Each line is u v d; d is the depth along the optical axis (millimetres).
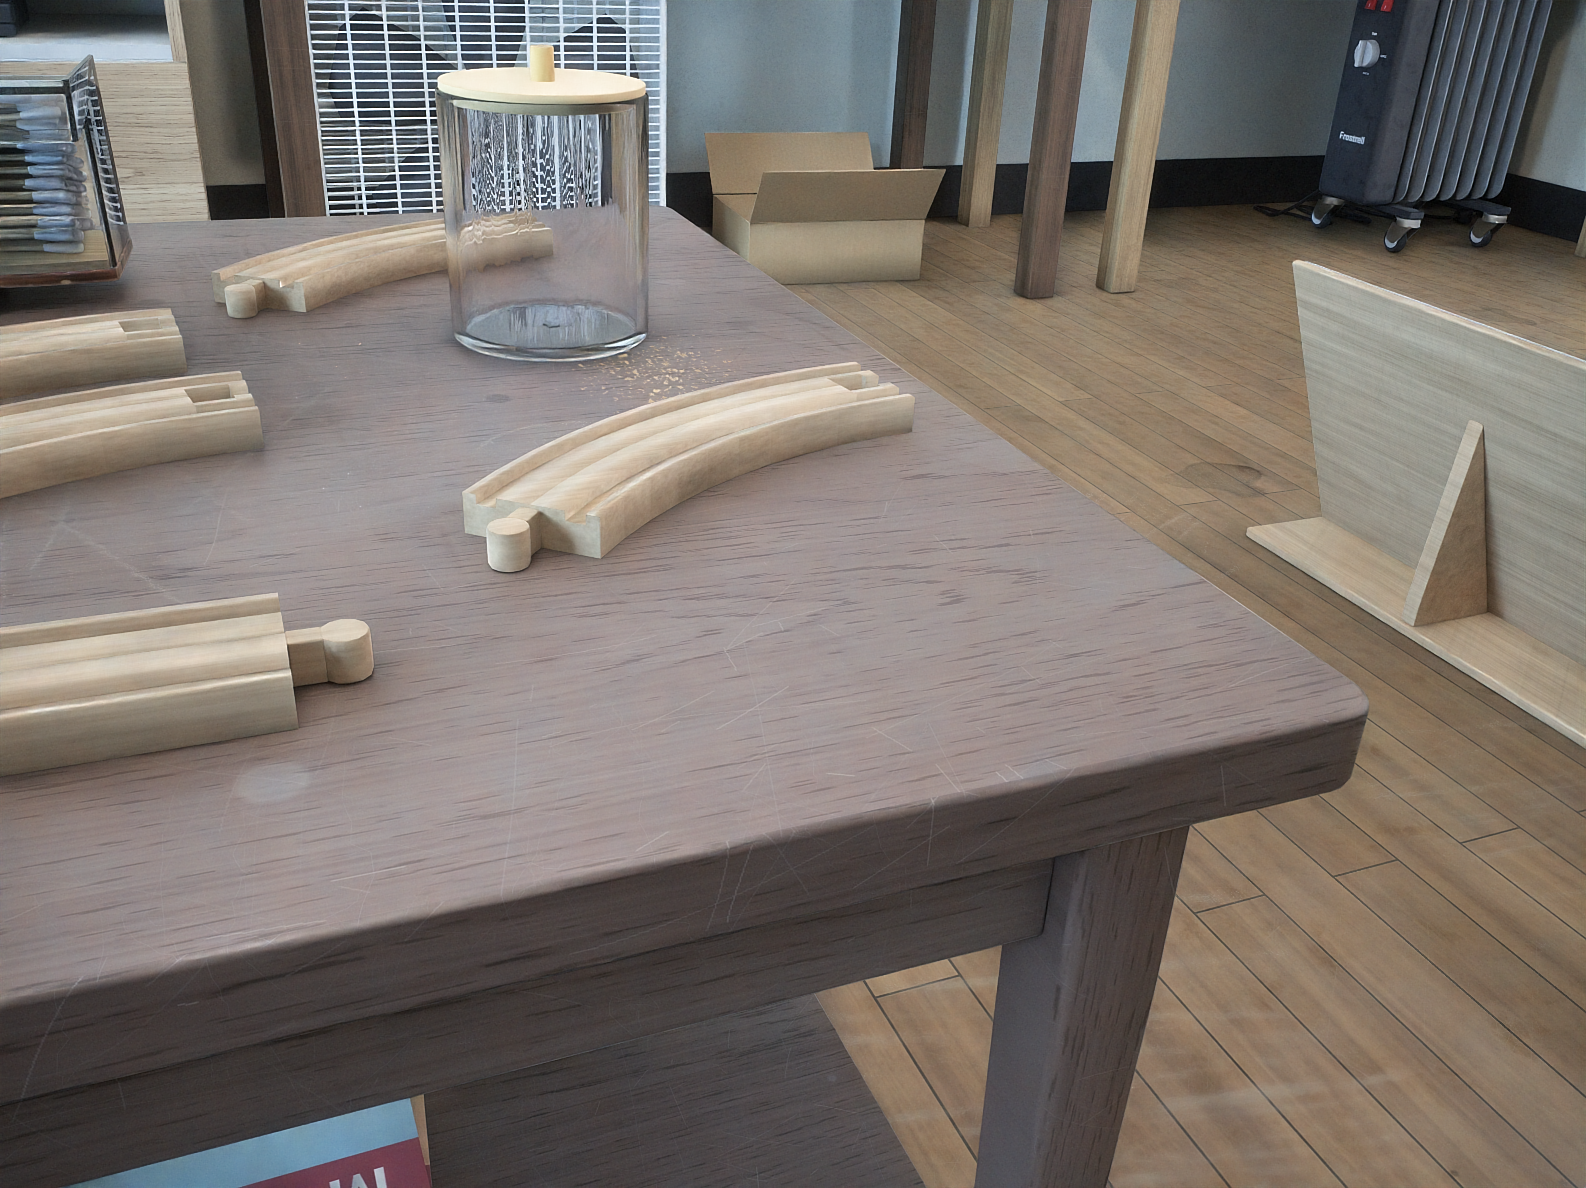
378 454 422
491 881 247
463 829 260
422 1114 532
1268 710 312
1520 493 1170
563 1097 548
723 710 302
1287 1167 720
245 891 242
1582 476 1095
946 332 2053
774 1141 534
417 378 486
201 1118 286
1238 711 311
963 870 286
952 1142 725
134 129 1791
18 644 294
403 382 482
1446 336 1161
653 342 537
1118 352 2004
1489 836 989
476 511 371
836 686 313
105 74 1753
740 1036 581
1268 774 310
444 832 259
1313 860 954
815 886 272
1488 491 1206
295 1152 509
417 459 420
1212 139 2944
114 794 265
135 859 248
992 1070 403
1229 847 963
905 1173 523
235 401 423
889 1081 760
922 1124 734
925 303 2191
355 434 436
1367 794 1029
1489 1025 820
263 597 312
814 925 329
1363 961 865
